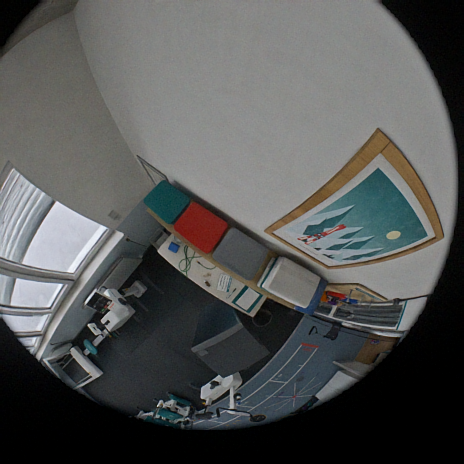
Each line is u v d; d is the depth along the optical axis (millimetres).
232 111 248
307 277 474
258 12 87
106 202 1002
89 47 283
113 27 179
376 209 152
